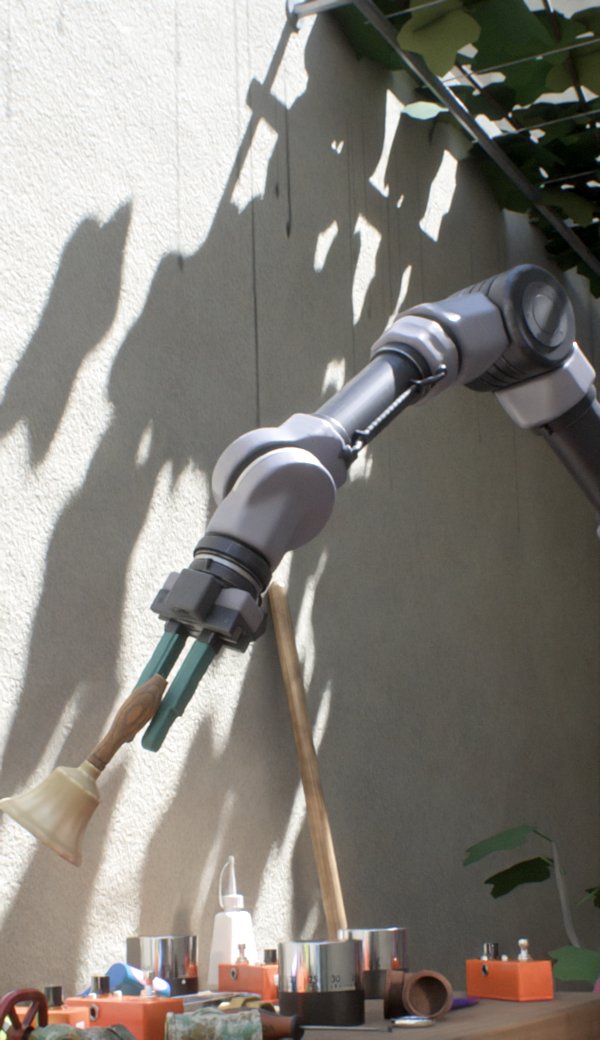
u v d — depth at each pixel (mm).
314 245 2218
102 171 1738
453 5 2312
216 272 1951
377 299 2404
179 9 1932
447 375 1492
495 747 2677
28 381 1576
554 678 3003
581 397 1602
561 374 1589
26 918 1489
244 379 1990
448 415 2629
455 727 2521
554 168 2913
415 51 2343
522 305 1551
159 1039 1103
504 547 2818
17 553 1532
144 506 1748
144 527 1744
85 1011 1062
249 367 2005
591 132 2746
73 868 1564
